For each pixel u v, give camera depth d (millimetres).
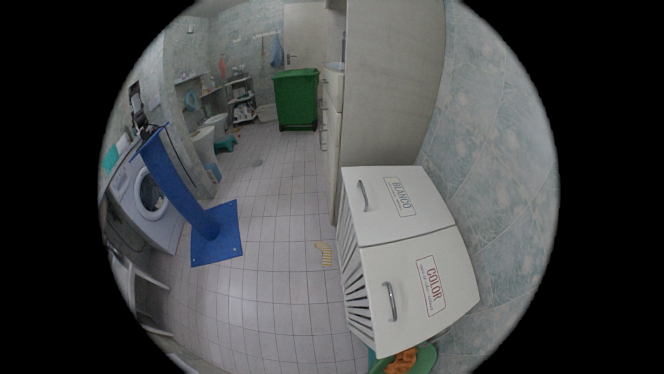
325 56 1557
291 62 1559
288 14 909
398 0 109
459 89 254
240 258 805
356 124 457
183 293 513
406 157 573
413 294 224
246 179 1284
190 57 762
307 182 1266
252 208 1074
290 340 495
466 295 186
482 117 209
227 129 2100
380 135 492
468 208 313
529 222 82
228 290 645
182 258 698
